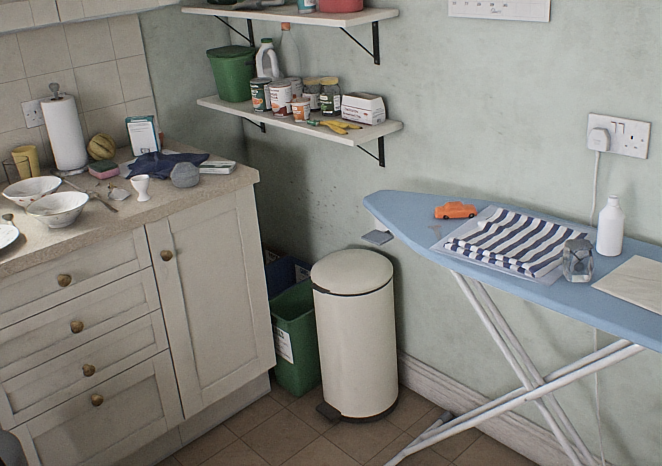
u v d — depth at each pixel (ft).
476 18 5.577
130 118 7.139
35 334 5.565
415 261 7.141
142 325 6.260
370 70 6.709
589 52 4.941
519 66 5.419
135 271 6.067
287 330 7.435
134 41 7.486
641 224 5.076
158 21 7.656
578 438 5.304
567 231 5.017
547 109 5.355
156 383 6.562
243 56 7.623
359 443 7.104
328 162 7.719
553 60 5.178
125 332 6.148
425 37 6.046
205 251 6.594
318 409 7.430
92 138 7.086
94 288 5.821
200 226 6.479
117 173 6.759
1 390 5.435
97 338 5.960
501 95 5.637
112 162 6.828
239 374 7.291
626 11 4.639
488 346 6.735
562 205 5.543
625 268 4.536
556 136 5.374
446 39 5.877
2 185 6.736
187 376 6.786
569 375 4.879
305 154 8.006
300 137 7.970
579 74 5.056
